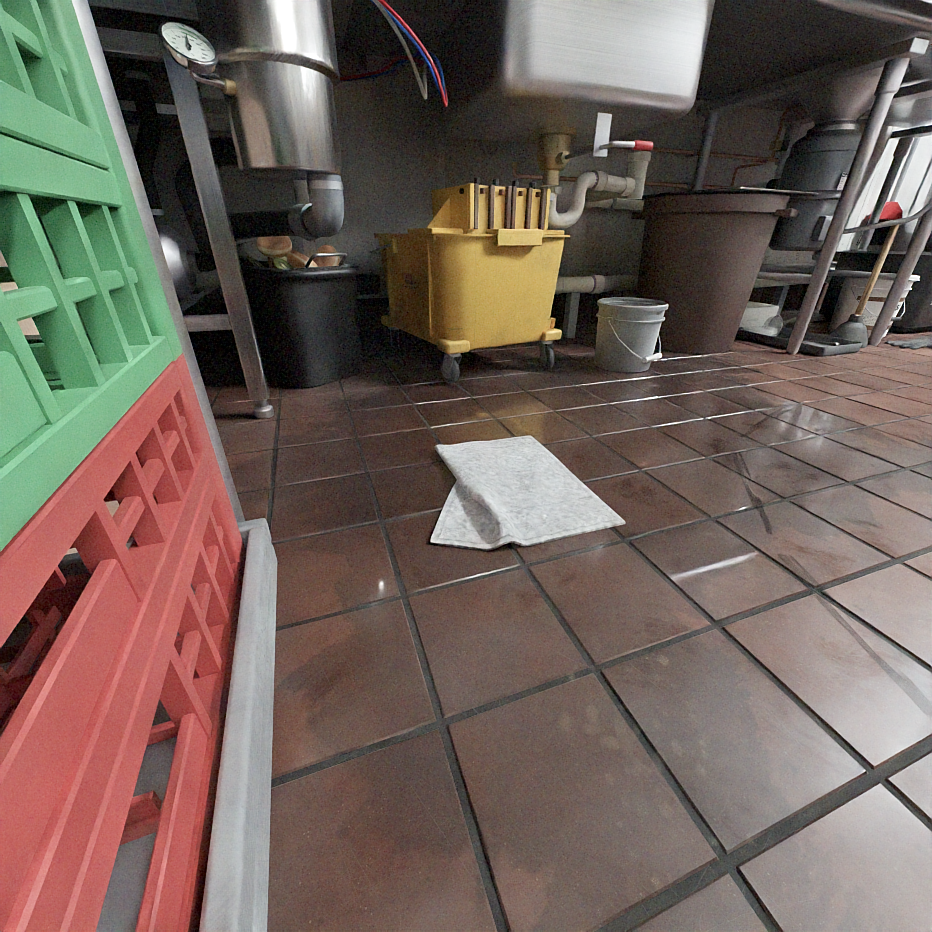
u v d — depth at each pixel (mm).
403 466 792
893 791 333
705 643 450
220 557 312
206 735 223
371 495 702
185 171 851
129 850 197
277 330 1114
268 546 372
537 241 1103
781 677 416
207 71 605
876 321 1690
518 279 1154
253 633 274
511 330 1222
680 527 633
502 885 281
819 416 1028
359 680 410
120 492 194
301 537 604
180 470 275
